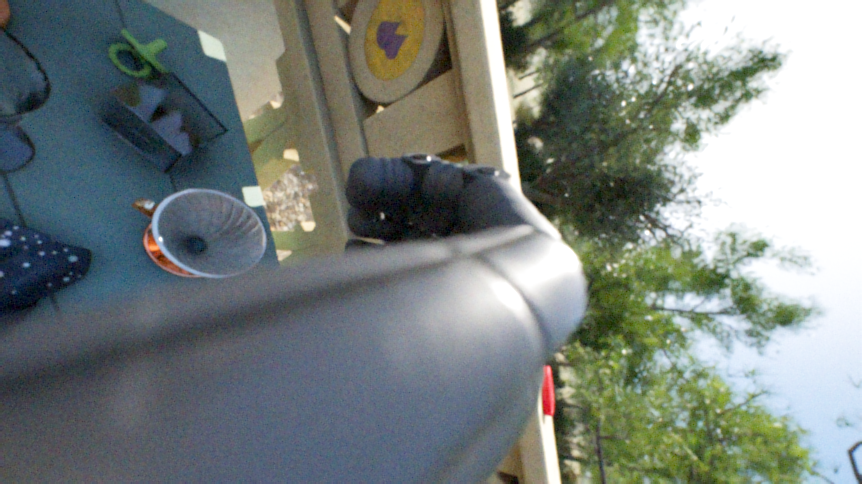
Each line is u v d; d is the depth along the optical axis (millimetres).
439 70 327
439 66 323
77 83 281
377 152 376
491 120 251
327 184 395
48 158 259
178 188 348
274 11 449
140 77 326
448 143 319
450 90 305
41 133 257
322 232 483
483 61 244
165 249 266
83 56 286
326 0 351
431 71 319
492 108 249
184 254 307
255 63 552
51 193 258
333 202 396
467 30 245
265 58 544
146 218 317
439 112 317
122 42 315
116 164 300
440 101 313
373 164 64
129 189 307
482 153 262
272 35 494
